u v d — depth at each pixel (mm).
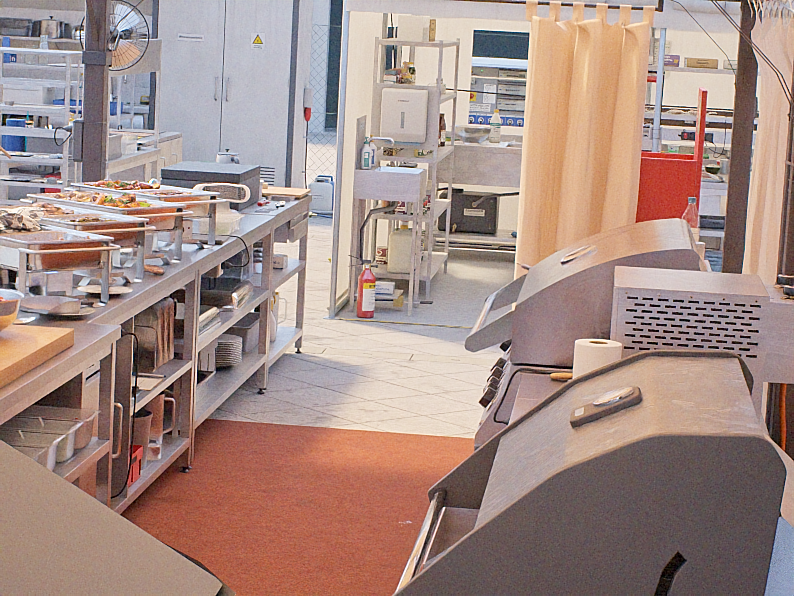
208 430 9196
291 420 9539
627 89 9161
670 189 9383
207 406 8742
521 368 5998
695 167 9358
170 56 18743
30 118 19771
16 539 1375
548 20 9086
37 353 5701
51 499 1470
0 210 7017
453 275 15031
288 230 10805
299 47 18747
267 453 8792
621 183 9183
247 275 10307
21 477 1476
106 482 6519
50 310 6487
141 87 19614
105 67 9346
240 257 10257
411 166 15292
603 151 9338
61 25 19391
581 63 9168
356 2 12379
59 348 5929
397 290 13255
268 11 18590
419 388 10510
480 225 16078
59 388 6647
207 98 18757
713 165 14076
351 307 12970
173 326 8153
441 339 12116
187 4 18662
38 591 1321
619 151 9187
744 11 8982
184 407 8320
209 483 8195
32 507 1437
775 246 7533
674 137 13961
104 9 9288
